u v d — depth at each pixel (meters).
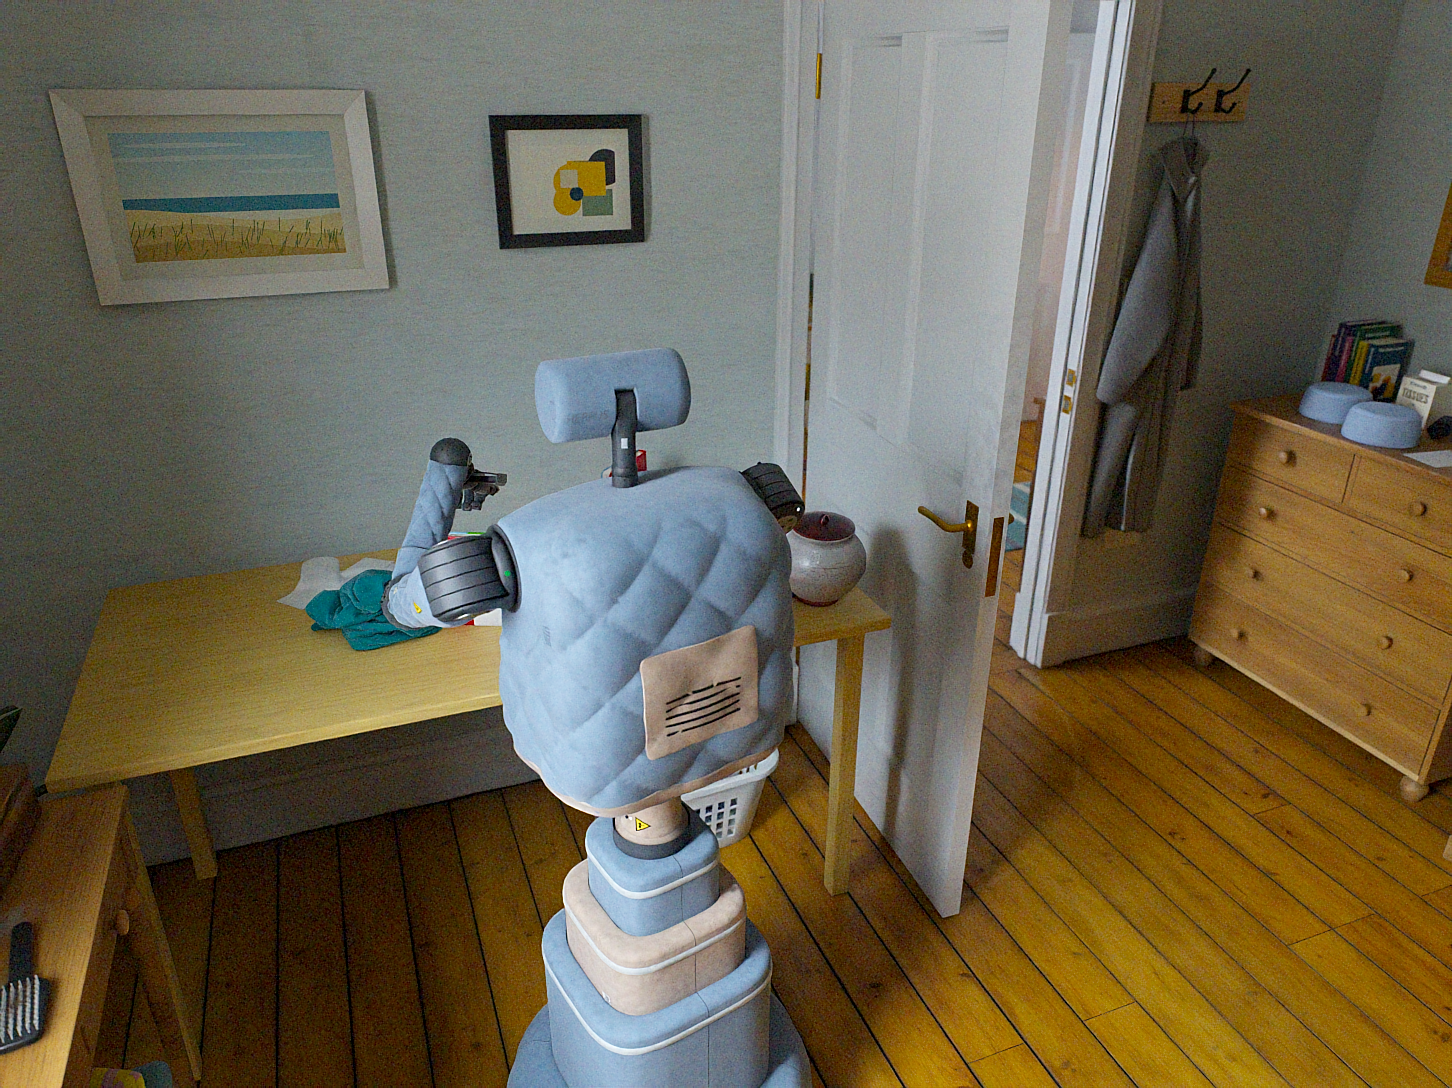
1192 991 2.292
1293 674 3.170
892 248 2.271
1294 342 3.416
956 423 2.148
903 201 2.200
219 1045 2.149
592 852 1.702
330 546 2.499
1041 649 3.506
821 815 2.828
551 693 1.379
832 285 2.587
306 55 2.094
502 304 2.427
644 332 2.581
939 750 2.377
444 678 1.985
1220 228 3.120
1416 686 2.800
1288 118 3.055
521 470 2.602
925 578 2.330
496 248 2.373
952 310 2.105
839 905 2.523
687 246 2.536
